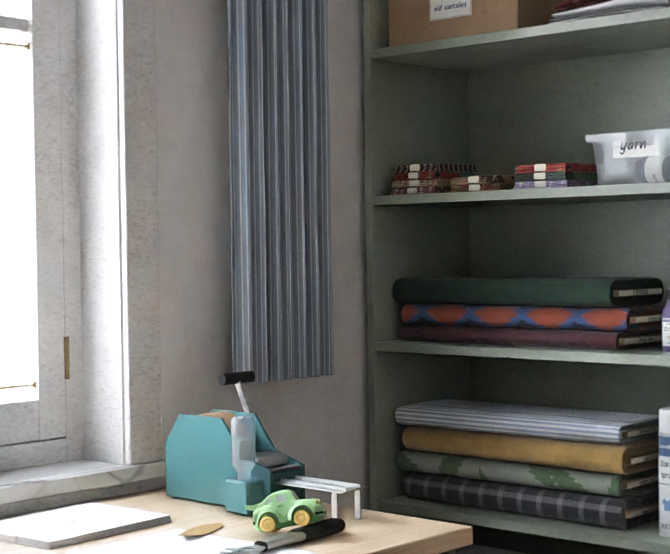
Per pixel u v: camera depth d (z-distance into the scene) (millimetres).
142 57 2581
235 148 2688
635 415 2824
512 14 2798
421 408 3013
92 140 2609
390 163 3071
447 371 3226
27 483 2383
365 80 3030
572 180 2740
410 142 3122
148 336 2594
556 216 3117
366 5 3022
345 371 3026
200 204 2711
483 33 2848
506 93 3201
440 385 3207
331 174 2990
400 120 3096
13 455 2534
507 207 3208
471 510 2914
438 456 2991
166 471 2504
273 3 2733
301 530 2103
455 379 3249
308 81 2823
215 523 2255
